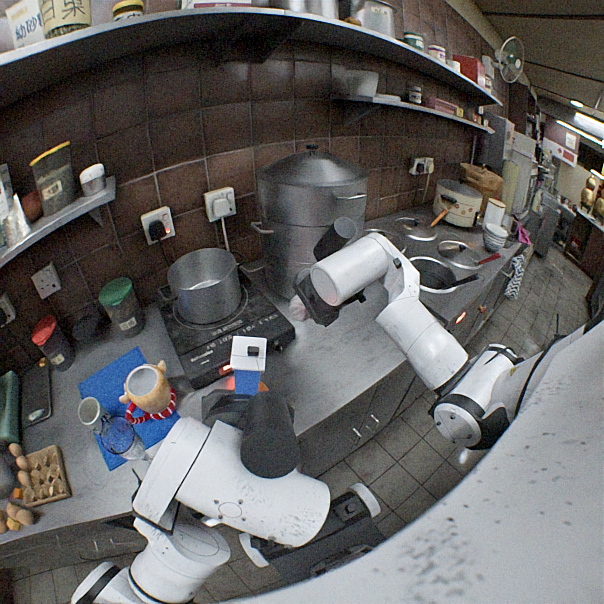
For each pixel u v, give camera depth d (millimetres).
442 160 1383
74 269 621
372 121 960
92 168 409
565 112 1748
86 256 633
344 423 757
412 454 1210
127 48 313
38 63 152
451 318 786
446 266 991
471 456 1130
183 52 455
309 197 619
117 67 371
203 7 256
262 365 289
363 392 620
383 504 1016
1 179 258
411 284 365
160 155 625
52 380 580
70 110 362
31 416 443
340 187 613
